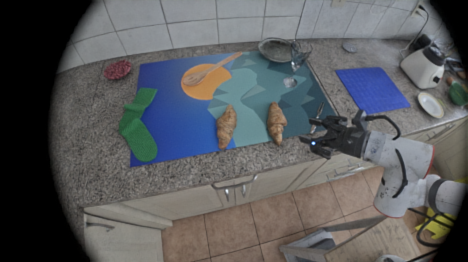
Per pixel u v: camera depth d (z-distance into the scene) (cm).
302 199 139.6
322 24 86.5
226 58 75.4
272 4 73.2
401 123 70.0
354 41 97.0
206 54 77.8
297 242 112.1
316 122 54.4
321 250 61.4
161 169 51.1
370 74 82.8
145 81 66.4
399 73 87.5
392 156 38.1
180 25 70.6
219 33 78.5
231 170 53.3
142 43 71.8
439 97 82.9
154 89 64.3
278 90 70.8
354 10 83.1
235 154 55.9
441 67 74.7
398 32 101.5
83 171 47.5
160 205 78.1
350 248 55.5
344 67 83.5
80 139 52.3
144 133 55.2
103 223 57.9
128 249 69.5
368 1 79.9
